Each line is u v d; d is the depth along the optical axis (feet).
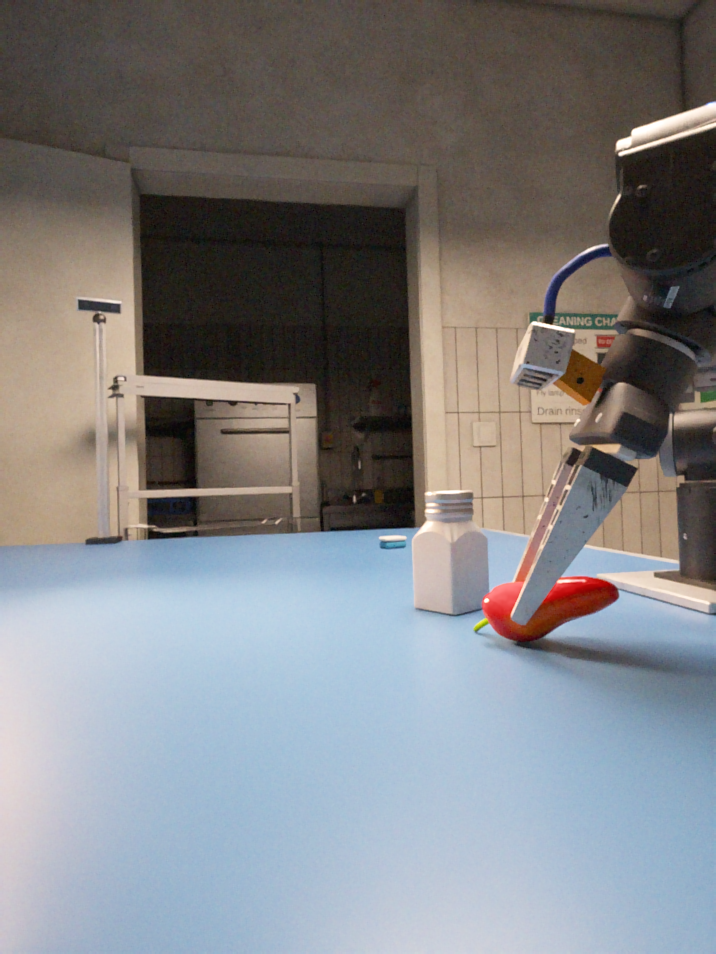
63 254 5.801
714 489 1.627
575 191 7.207
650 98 7.423
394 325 14.398
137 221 6.597
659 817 0.586
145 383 5.384
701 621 1.368
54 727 0.861
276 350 13.869
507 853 0.536
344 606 1.666
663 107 7.453
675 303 1.017
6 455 5.535
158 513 11.181
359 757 0.735
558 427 7.083
